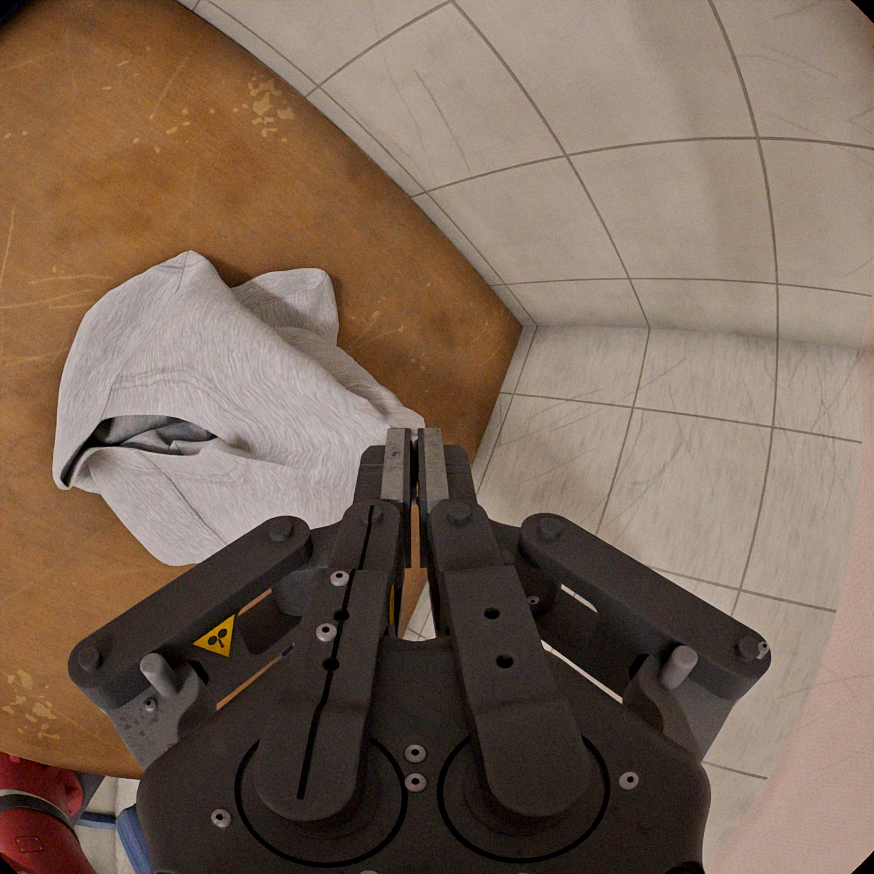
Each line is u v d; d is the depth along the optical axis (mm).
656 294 379
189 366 176
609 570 76
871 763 120
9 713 154
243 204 275
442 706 54
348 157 329
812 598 237
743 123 167
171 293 239
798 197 189
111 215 204
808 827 127
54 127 146
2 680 157
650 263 343
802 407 299
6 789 164
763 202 214
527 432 486
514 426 500
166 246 240
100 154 182
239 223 276
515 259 428
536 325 539
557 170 291
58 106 141
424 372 437
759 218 229
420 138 307
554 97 224
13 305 166
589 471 421
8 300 162
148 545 244
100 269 209
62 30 105
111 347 218
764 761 197
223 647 68
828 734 169
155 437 220
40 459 196
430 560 94
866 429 246
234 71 231
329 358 236
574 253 380
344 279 353
